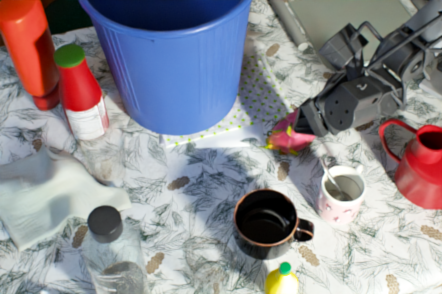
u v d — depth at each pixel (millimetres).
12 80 1279
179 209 1101
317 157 1172
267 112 1229
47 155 1114
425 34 887
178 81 1026
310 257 1049
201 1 1209
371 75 928
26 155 1167
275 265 1039
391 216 1098
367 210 1103
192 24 1261
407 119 1227
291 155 1173
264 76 1286
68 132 1200
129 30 917
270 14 1403
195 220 1089
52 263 1038
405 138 1200
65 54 1039
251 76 1285
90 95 1097
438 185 1035
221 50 1002
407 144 1083
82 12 1827
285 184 1135
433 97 1262
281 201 1062
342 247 1060
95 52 1328
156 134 1200
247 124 1210
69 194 1100
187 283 1019
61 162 1094
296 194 1122
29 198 1086
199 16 1240
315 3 1425
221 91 1109
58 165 1089
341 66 943
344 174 1075
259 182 1136
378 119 1227
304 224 1021
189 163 1160
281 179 1141
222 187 1130
